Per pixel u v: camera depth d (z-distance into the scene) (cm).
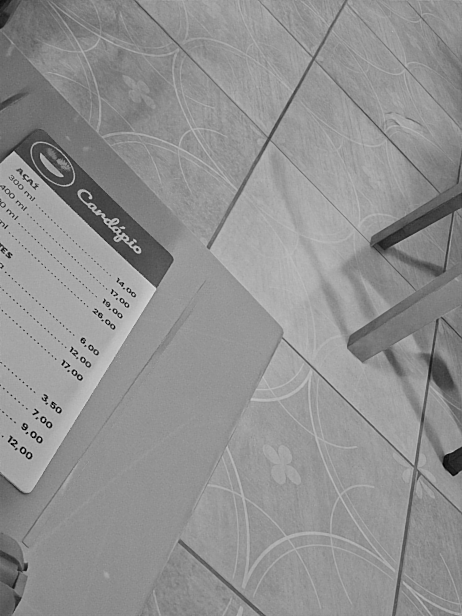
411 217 189.3
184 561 114.5
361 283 182.9
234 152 176.6
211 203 161.7
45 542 42.6
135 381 52.0
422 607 141.3
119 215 59.0
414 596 141.4
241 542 122.7
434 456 167.0
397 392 170.2
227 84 189.5
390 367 173.2
